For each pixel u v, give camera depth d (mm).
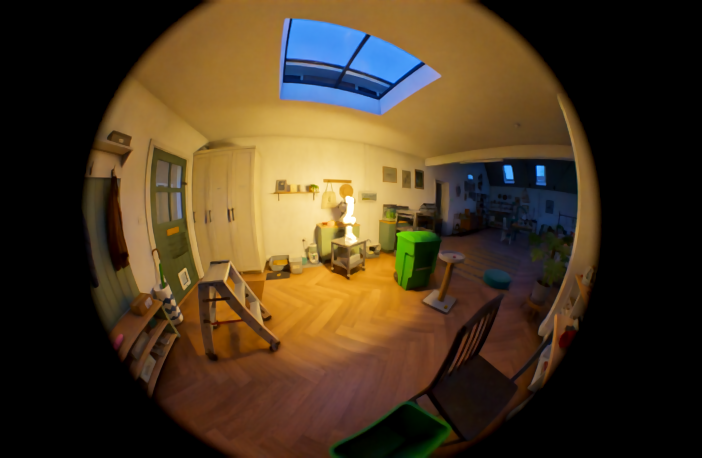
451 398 231
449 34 296
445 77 824
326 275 2457
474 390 205
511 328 663
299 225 3075
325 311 1571
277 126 2204
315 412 439
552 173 1983
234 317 1240
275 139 2617
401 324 1298
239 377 576
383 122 2152
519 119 757
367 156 3315
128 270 365
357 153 3263
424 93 1204
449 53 498
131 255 450
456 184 4831
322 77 2884
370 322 1380
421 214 2586
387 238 3395
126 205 405
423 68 972
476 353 410
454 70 674
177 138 1091
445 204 4866
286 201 2910
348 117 2058
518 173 4163
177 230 1342
